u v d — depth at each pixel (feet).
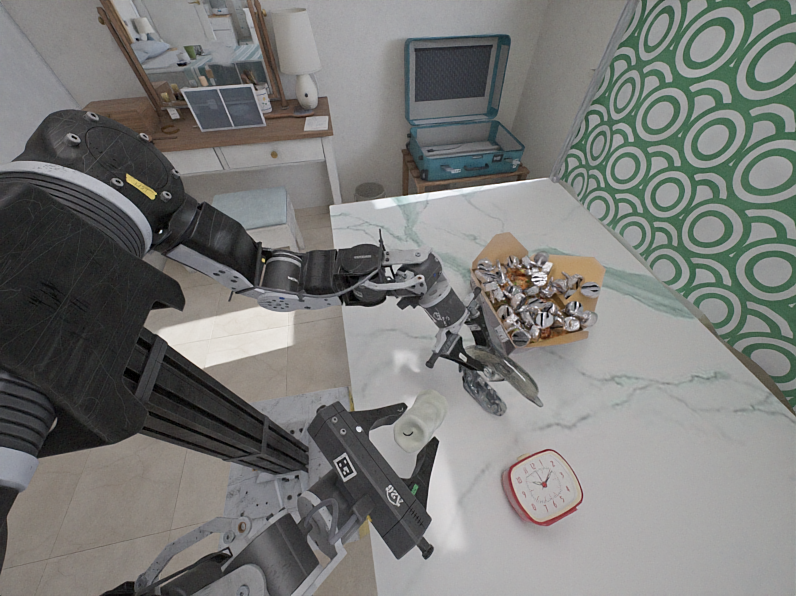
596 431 1.692
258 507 2.204
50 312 0.540
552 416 1.745
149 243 0.881
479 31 4.873
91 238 0.646
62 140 0.729
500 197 3.163
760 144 1.730
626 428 1.701
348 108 5.375
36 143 0.717
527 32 5.022
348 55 4.762
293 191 6.429
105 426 0.619
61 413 0.560
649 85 2.240
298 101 4.695
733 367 1.937
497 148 5.619
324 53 4.677
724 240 1.980
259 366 4.591
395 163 6.419
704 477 1.545
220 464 3.747
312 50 4.135
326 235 6.544
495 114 5.580
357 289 1.398
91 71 4.253
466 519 1.439
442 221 2.903
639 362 1.961
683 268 2.249
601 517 1.442
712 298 2.138
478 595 1.272
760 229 1.807
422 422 1.122
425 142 5.638
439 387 1.856
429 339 2.072
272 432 1.730
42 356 0.517
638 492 1.506
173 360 0.976
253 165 4.445
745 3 1.679
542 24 4.953
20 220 0.511
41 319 0.524
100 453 3.817
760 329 1.868
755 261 1.867
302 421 2.593
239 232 1.185
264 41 4.412
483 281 2.051
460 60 5.069
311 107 4.722
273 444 1.718
